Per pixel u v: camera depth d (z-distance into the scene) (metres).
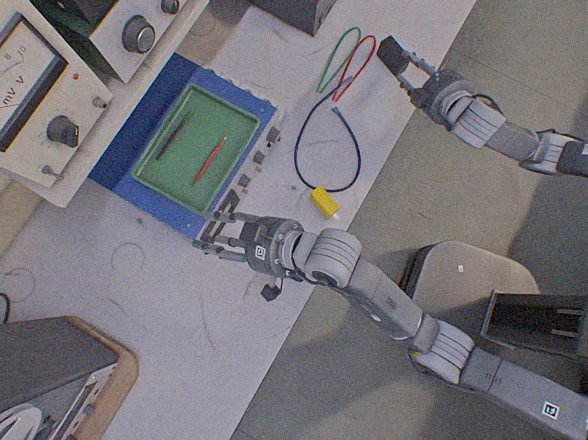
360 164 0.961
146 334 0.897
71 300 0.910
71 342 0.765
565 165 0.852
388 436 1.598
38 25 0.381
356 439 1.596
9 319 0.903
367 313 0.655
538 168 0.893
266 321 0.902
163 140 0.817
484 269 1.460
